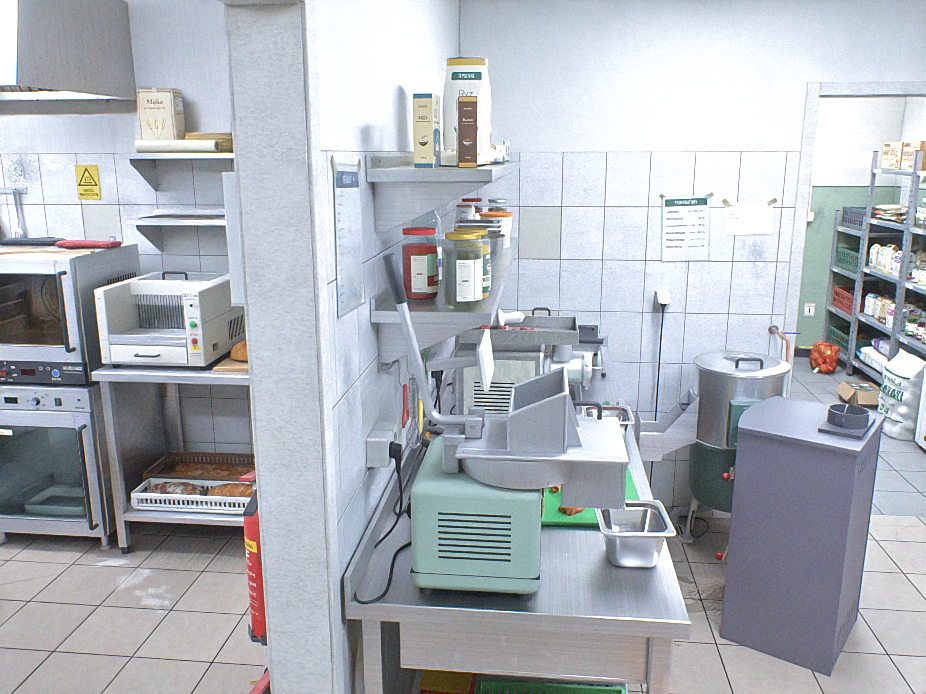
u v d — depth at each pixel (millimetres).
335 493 1564
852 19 3400
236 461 4217
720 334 3776
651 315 3791
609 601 1655
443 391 3092
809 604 2771
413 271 1960
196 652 2925
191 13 3697
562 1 3509
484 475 1596
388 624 2210
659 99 3561
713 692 2701
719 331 3774
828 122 6733
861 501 2800
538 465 1562
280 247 1401
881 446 4956
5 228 4048
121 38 3668
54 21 3171
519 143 3673
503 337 2506
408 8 2315
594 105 3598
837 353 6637
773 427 2787
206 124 3812
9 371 3463
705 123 3564
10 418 3514
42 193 3983
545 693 2151
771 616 2865
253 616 1789
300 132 1350
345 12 1612
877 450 2932
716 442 3358
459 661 1746
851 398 5760
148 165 3805
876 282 6999
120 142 3880
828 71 3458
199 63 3748
